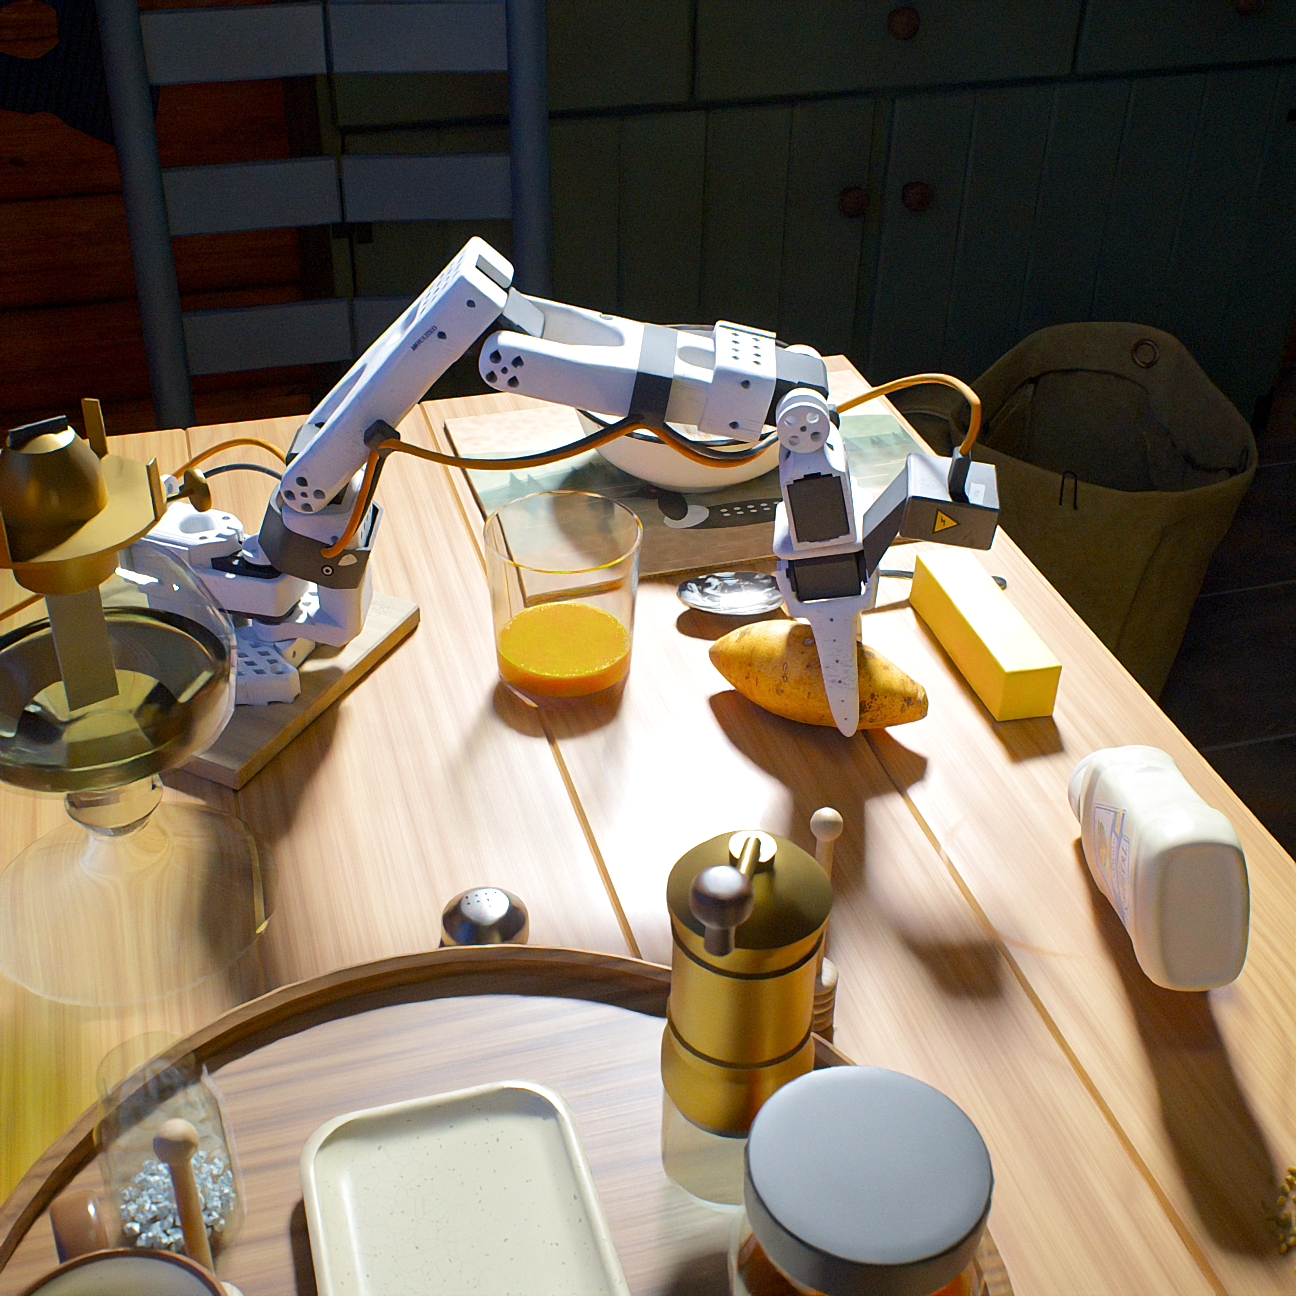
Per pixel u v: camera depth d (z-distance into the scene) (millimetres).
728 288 2055
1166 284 2233
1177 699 2157
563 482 1060
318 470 783
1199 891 661
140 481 654
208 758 819
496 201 1558
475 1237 563
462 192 1550
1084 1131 662
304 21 1462
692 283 2037
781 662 843
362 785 825
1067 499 1739
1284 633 2283
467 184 1547
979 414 750
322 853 785
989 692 877
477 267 768
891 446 1107
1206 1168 649
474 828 801
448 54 1491
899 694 836
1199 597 2355
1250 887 778
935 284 2132
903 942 745
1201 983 670
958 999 718
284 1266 561
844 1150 461
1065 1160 651
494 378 758
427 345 756
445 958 663
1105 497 1714
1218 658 2233
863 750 855
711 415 769
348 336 1604
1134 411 1990
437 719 869
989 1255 556
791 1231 440
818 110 1959
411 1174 583
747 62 1903
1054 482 1739
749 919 506
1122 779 726
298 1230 573
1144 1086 681
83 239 2293
